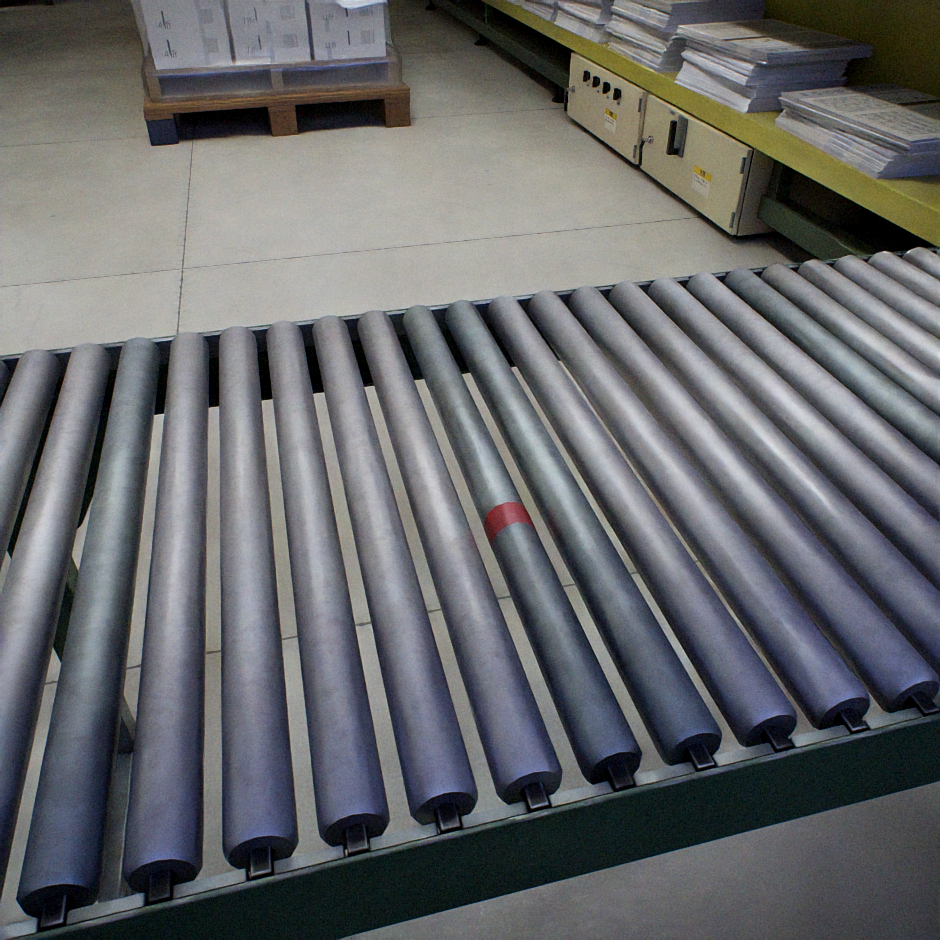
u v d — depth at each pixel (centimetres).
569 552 43.3
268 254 213.9
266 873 30.0
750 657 36.7
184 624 38.6
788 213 200.7
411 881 32.1
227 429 51.8
